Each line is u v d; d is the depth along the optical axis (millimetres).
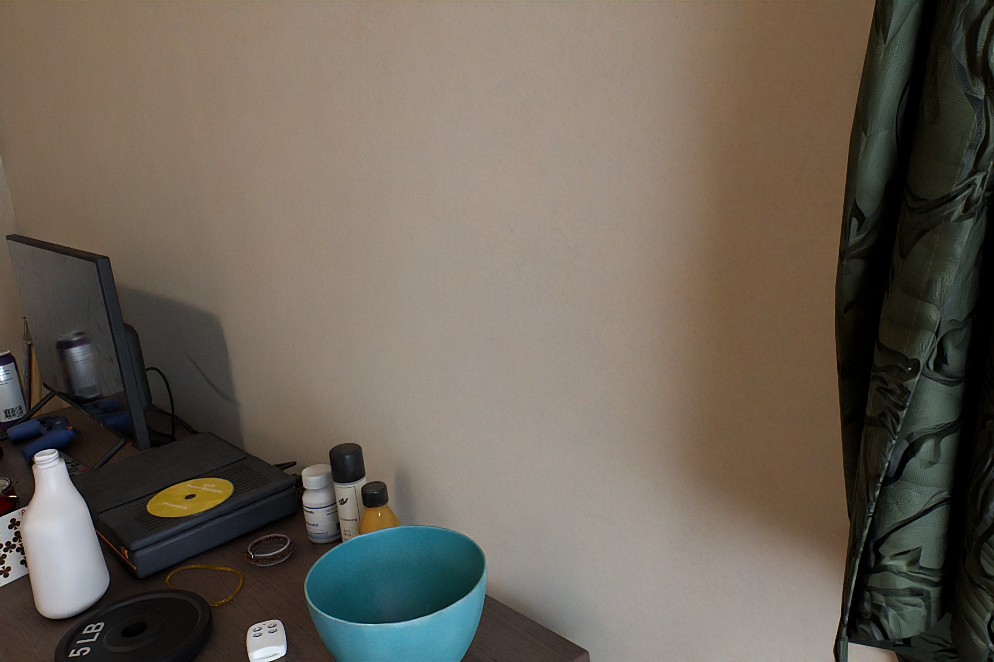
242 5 1156
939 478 459
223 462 1315
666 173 714
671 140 702
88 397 1535
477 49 843
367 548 939
